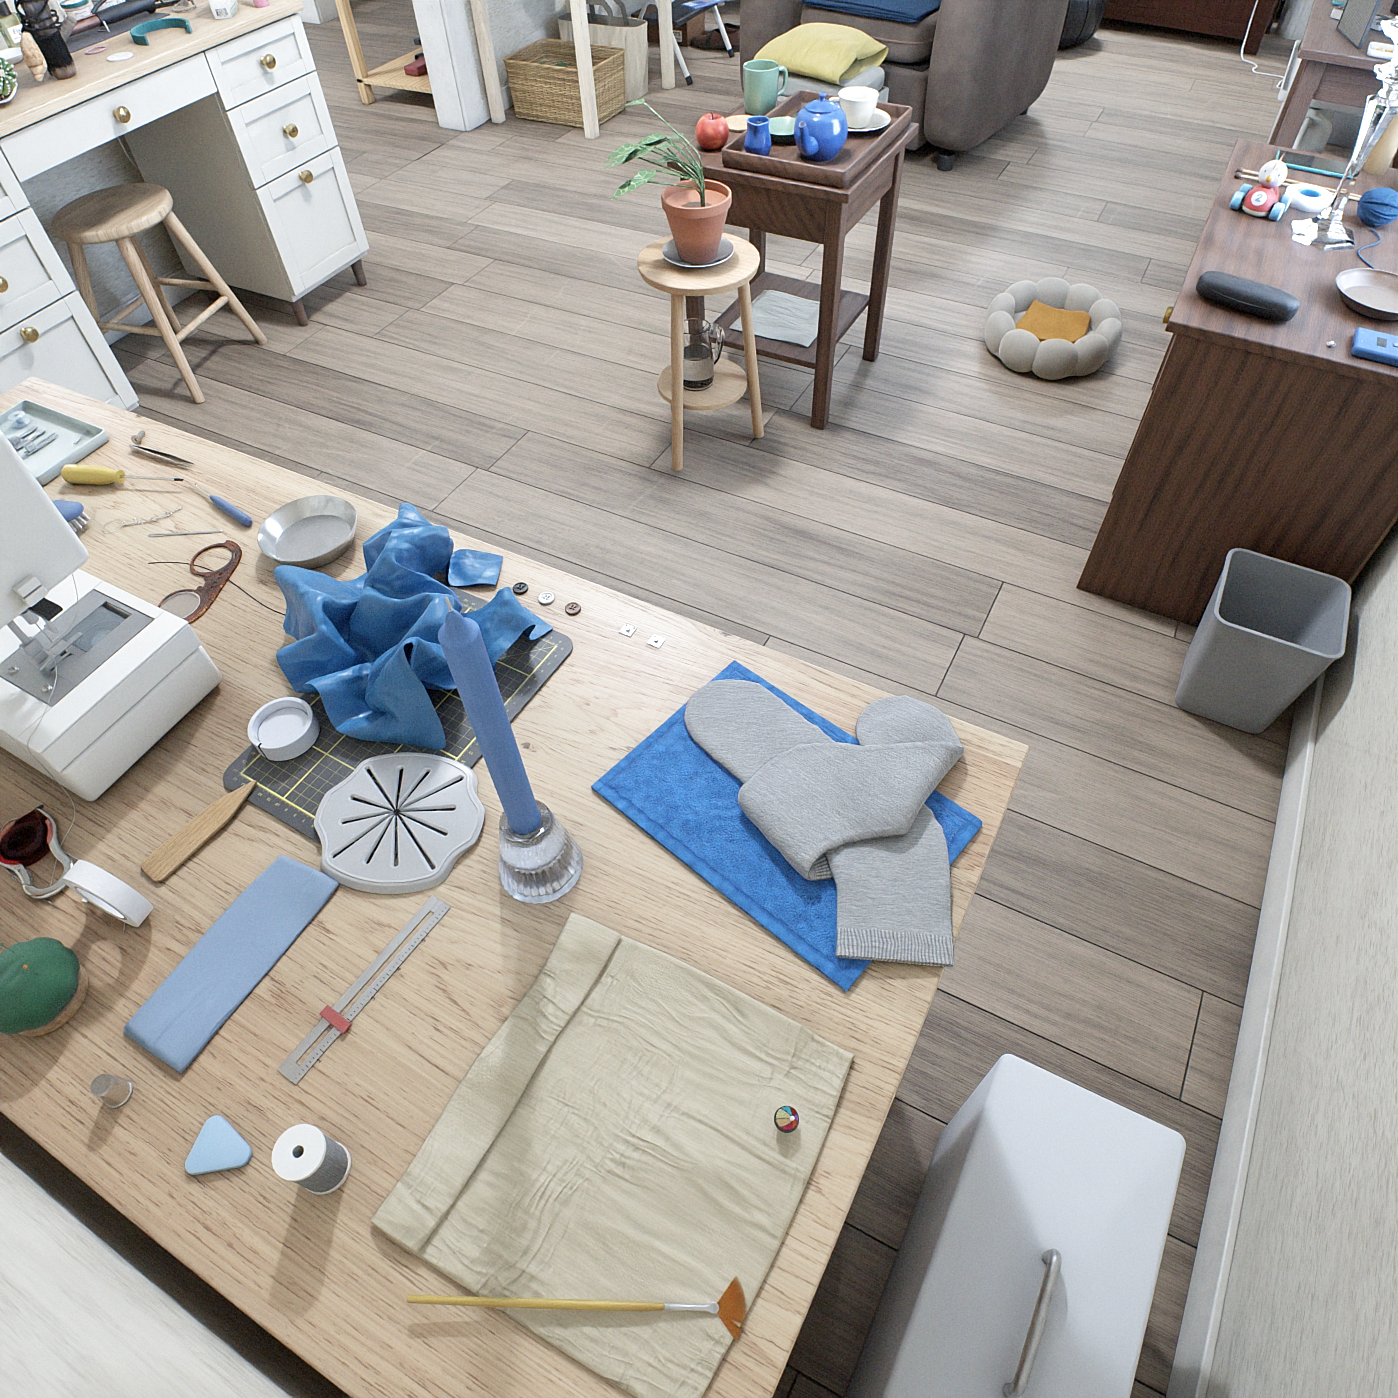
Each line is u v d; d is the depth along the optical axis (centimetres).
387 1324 50.1
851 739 73.9
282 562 87.4
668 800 70.8
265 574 88.9
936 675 174.9
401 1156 55.7
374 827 70.2
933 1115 125.7
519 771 57.2
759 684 77.2
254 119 223.8
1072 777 159.5
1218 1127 123.1
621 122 356.9
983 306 259.6
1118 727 165.9
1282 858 142.2
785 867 66.9
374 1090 58.2
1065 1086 94.4
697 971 62.3
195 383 238.8
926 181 313.9
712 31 406.7
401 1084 58.4
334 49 434.8
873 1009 60.5
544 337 255.9
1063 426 222.9
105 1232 56.6
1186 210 296.4
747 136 183.1
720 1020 60.2
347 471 220.5
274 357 254.9
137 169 252.4
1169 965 137.8
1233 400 145.9
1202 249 155.7
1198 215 293.9
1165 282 266.4
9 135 177.3
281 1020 61.2
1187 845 150.4
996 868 149.1
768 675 78.8
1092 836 152.1
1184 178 312.3
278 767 74.0
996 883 147.4
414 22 457.8
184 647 74.6
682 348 192.6
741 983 62.0
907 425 224.8
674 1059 58.8
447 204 314.2
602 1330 49.5
